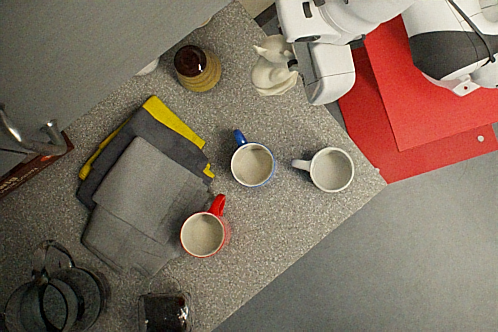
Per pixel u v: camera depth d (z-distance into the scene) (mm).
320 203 1350
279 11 876
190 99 1384
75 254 1329
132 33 724
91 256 1329
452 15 843
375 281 2203
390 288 2200
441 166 2257
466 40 837
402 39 1566
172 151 1343
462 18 844
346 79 947
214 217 1337
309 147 1369
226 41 1406
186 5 761
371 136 2272
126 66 790
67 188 1351
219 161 1363
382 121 2281
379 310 2188
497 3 1185
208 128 1374
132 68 809
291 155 1366
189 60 1288
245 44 1405
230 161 1363
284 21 871
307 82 981
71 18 606
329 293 2196
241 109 1382
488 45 845
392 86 1547
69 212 1343
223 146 1368
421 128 1531
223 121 1377
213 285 1321
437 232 2232
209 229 1333
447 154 2264
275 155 1366
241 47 1404
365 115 2284
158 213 1307
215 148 1367
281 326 2177
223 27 1411
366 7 818
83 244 1319
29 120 729
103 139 1369
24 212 1343
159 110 1363
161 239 1304
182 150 1346
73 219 1341
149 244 1310
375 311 2187
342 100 2293
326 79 930
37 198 1348
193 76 1291
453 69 849
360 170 1362
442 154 2264
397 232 2231
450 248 2223
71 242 1333
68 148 1341
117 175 1300
